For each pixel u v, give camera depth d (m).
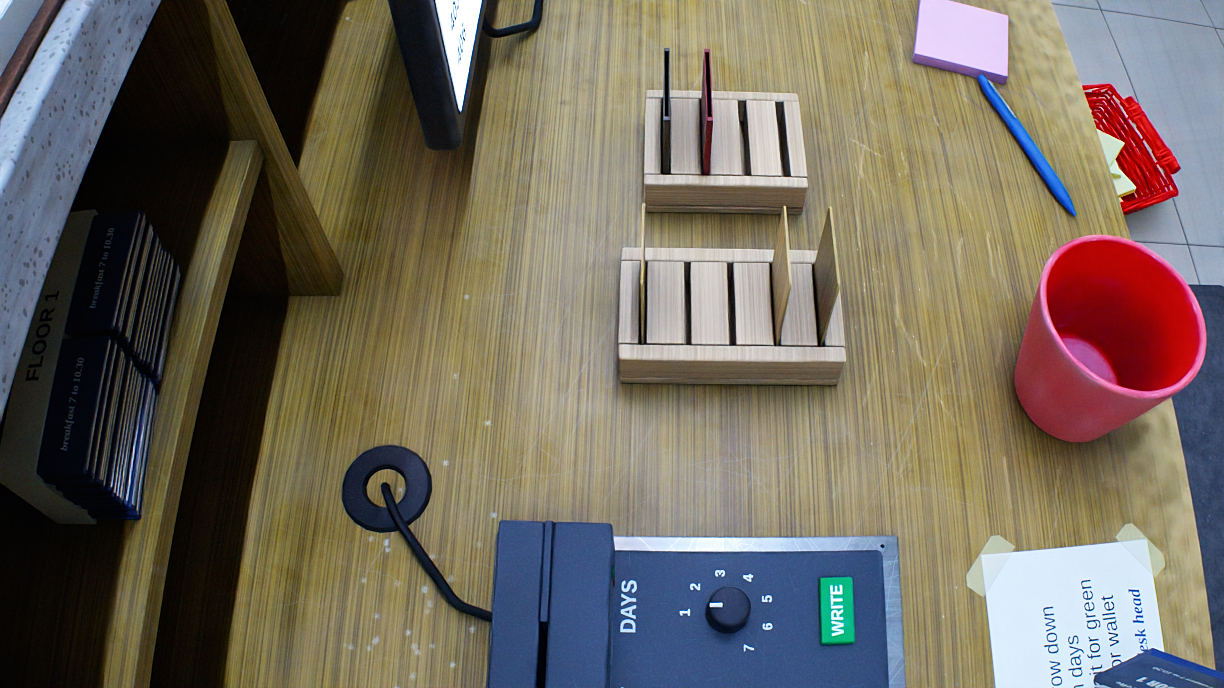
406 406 0.588
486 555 0.542
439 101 0.521
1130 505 0.541
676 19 0.747
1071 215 0.648
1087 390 0.489
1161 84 1.740
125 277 0.387
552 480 0.563
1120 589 0.514
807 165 0.671
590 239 0.644
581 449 0.572
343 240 0.650
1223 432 1.359
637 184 0.666
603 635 0.447
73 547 0.379
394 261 0.640
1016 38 0.737
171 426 0.408
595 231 0.648
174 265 0.440
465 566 0.539
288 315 0.622
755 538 0.540
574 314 0.617
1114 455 0.558
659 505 0.554
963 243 0.637
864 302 0.616
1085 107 0.700
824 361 0.561
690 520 0.549
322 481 0.565
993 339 0.601
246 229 0.562
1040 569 0.524
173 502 0.399
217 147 0.487
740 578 0.503
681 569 0.507
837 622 0.485
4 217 0.252
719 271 0.592
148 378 0.403
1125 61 1.770
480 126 0.696
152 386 0.406
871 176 0.666
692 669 0.480
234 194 0.471
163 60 0.434
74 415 0.351
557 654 0.443
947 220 0.647
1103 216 0.647
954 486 0.553
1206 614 0.503
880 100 0.701
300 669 0.509
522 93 0.711
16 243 0.260
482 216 0.656
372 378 0.598
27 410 0.351
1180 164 1.635
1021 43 0.734
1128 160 1.570
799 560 0.507
